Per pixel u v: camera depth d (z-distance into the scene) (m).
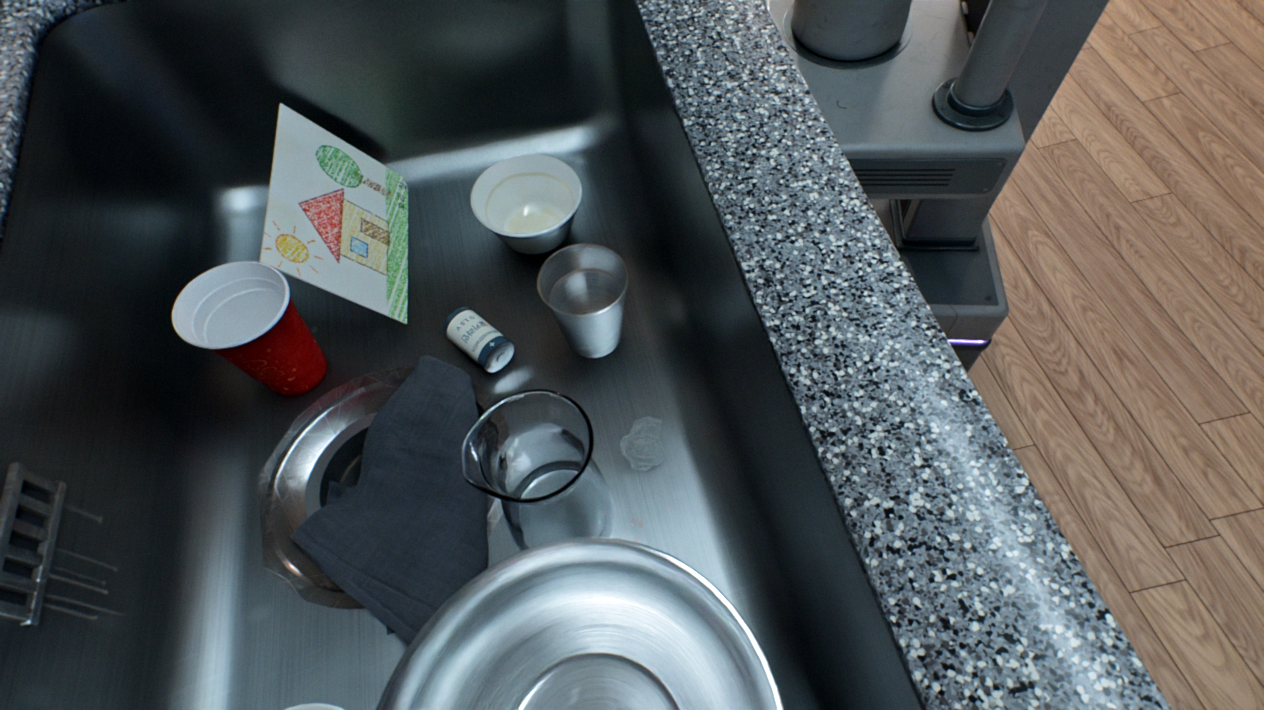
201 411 0.634
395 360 0.670
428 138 0.775
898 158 0.874
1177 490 1.257
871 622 0.381
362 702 0.526
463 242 0.740
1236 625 1.152
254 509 0.600
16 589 0.432
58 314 0.520
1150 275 1.482
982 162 0.874
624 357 0.665
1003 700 0.329
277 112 0.717
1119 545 1.212
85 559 0.486
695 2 0.593
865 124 0.883
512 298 0.703
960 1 0.992
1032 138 1.684
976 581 0.355
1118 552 1.206
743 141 0.513
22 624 0.434
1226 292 1.456
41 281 0.515
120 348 0.568
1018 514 0.371
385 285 0.685
